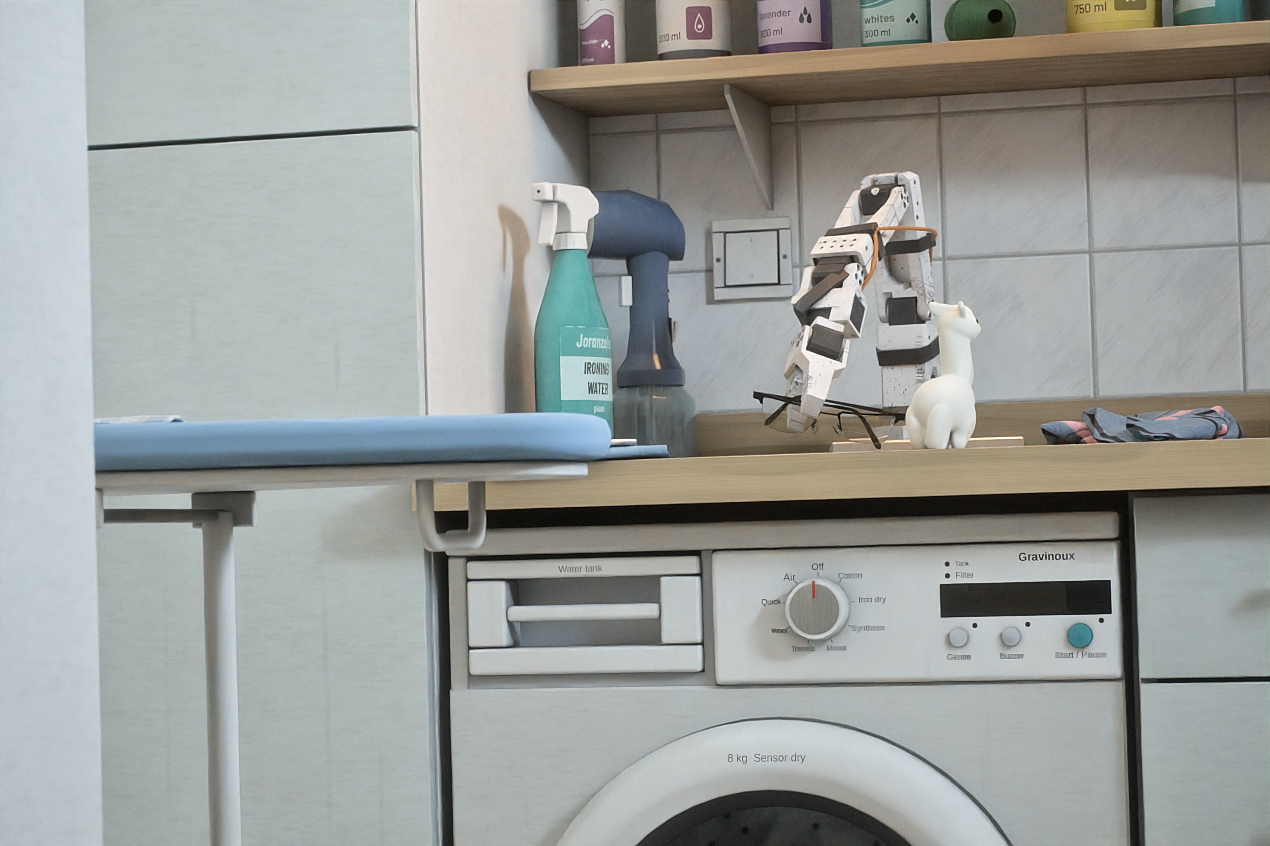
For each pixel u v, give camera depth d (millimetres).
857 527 2800
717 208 3422
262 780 2923
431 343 2924
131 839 2954
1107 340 3313
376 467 1699
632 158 3447
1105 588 2743
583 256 3129
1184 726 2714
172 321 2957
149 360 2962
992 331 3344
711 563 2842
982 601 2770
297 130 2930
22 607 1362
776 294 3394
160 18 2967
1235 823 2701
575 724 2866
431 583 2905
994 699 2772
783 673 2813
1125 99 3315
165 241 2960
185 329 2953
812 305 2966
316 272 2922
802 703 2814
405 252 2901
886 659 2790
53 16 1412
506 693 2883
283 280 2930
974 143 3354
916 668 2783
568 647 2867
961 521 2777
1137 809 2803
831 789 2760
